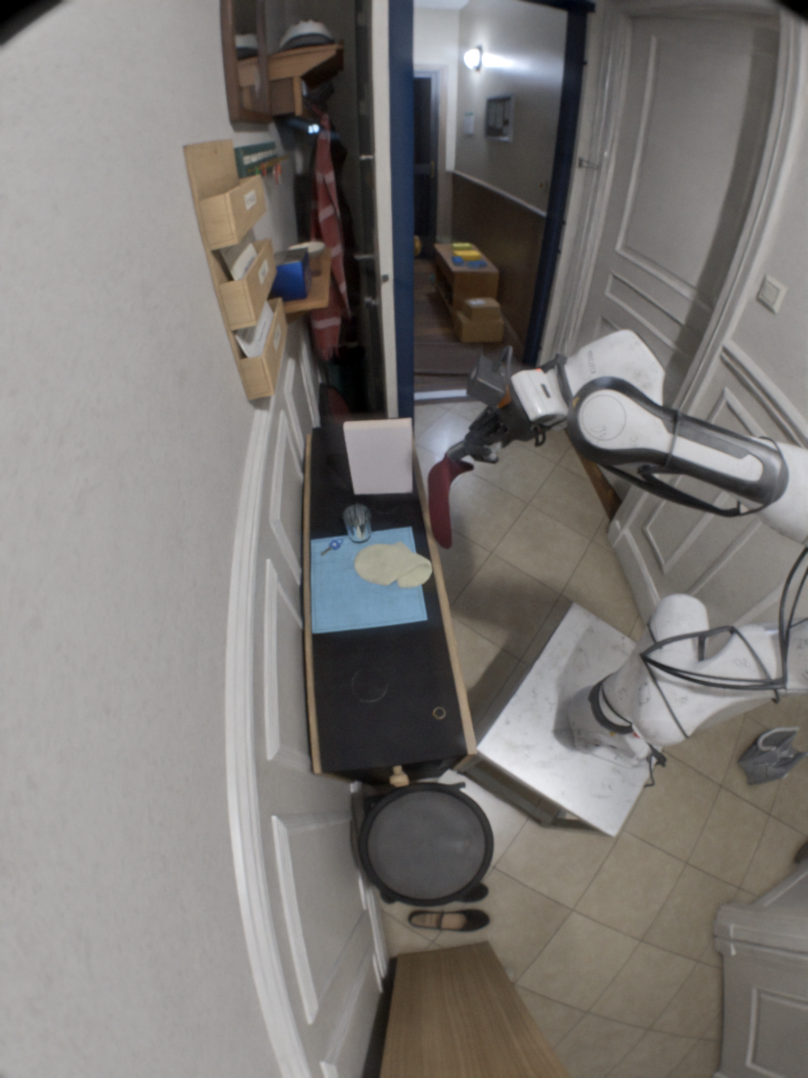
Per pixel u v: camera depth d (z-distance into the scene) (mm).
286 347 965
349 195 1225
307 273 707
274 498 740
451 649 768
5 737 116
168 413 341
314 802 691
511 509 1869
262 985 247
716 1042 518
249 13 217
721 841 1073
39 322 146
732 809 1135
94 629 212
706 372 982
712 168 675
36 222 111
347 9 465
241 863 322
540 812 1099
